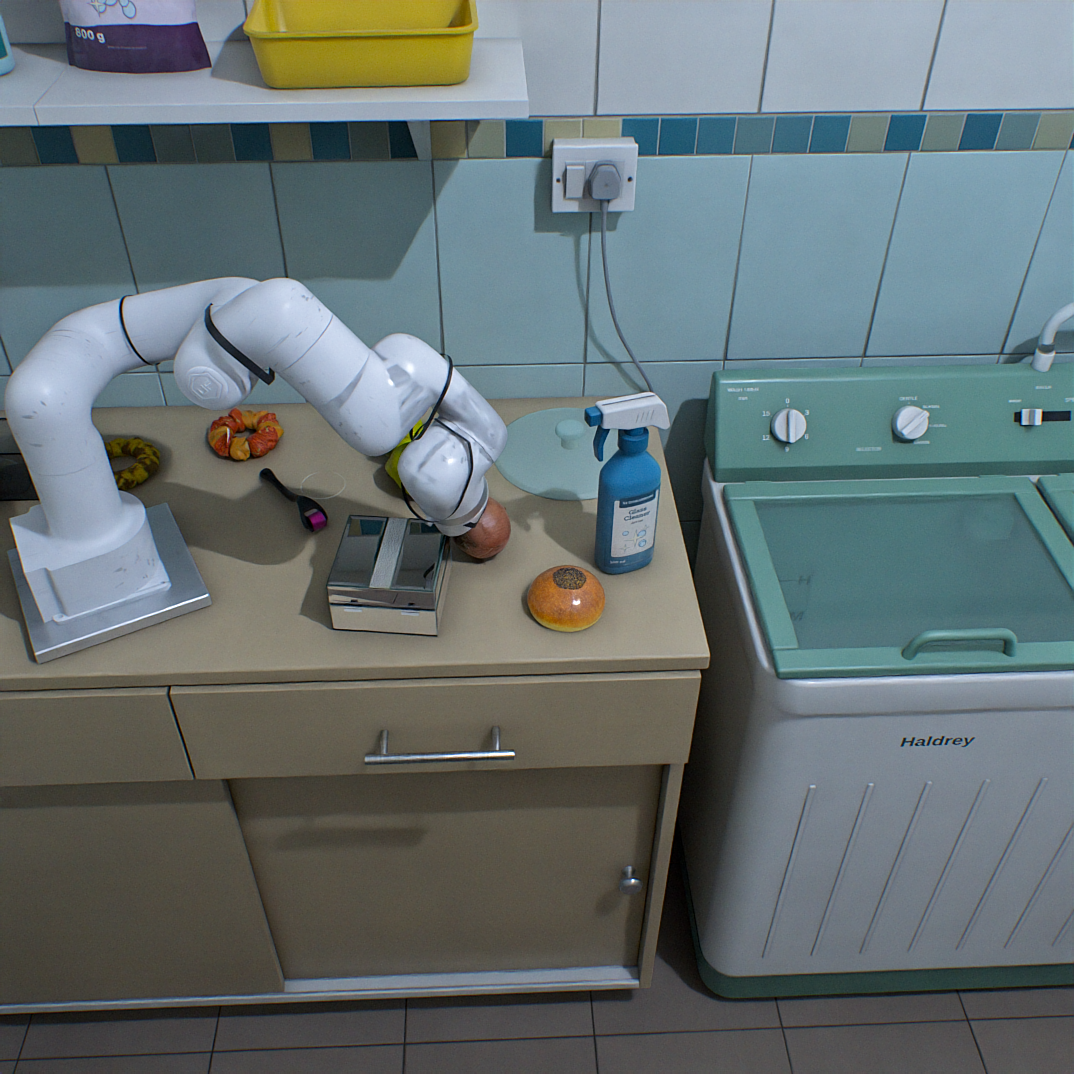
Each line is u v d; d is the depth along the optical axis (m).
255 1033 1.729
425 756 1.211
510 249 1.438
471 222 1.411
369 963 1.672
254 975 1.639
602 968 1.709
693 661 1.200
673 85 1.309
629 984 1.694
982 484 1.491
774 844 1.453
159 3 1.120
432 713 1.226
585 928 1.632
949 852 1.484
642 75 1.300
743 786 1.414
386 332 1.510
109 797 1.343
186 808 1.364
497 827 1.454
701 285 1.484
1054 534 1.410
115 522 1.204
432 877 1.526
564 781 1.395
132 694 1.186
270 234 1.410
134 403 1.568
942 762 1.352
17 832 1.381
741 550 1.393
